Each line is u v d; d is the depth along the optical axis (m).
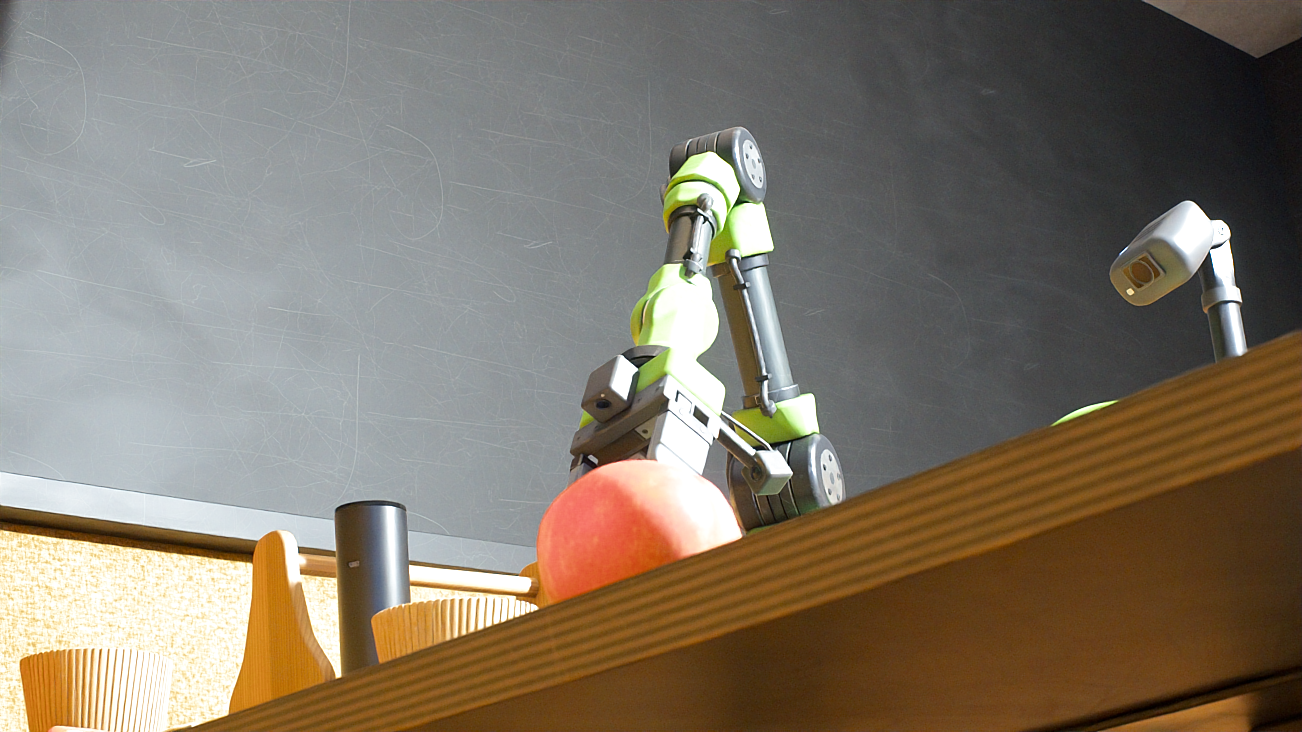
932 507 0.593
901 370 3.239
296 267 2.522
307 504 2.427
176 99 2.475
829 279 3.190
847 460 3.088
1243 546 0.601
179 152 2.455
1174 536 0.579
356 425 2.511
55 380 2.248
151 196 2.409
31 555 2.051
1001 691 0.812
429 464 2.567
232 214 2.481
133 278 2.358
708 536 0.801
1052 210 3.670
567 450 2.726
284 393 2.454
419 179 2.699
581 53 2.978
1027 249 3.577
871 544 0.610
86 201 2.345
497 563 2.404
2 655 1.987
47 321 2.263
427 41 2.784
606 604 0.701
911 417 3.220
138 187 2.400
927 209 3.416
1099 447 0.549
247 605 2.206
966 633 0.688
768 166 3.177
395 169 2.677
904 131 3.442
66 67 2.380
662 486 0.802
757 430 1.627
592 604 0.707
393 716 0.790
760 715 0.813
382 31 2.735
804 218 3.195
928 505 0.595
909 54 3.523
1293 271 4.236
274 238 2.513
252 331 2.450
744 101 3.188
